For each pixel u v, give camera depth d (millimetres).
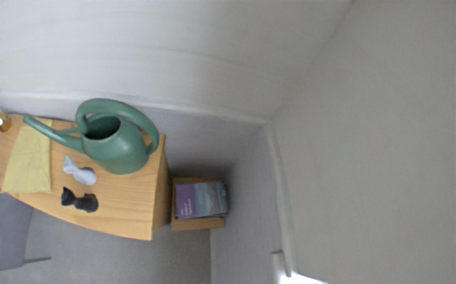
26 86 170
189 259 787
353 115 157
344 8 137
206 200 509
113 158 233
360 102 145
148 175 330
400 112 91
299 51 222
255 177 435
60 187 218
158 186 415
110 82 250
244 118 360
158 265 699
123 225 246
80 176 222
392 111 101
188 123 401
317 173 213
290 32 192
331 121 196
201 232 922
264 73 269
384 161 107
